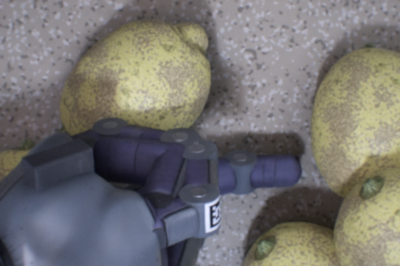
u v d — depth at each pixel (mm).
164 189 513
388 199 553
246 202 663
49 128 664
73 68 621
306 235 599
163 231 494
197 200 506
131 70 592
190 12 667
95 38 666
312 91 665
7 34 666
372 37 667
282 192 663
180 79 596
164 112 597
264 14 667
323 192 663
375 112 595
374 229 551
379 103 595
